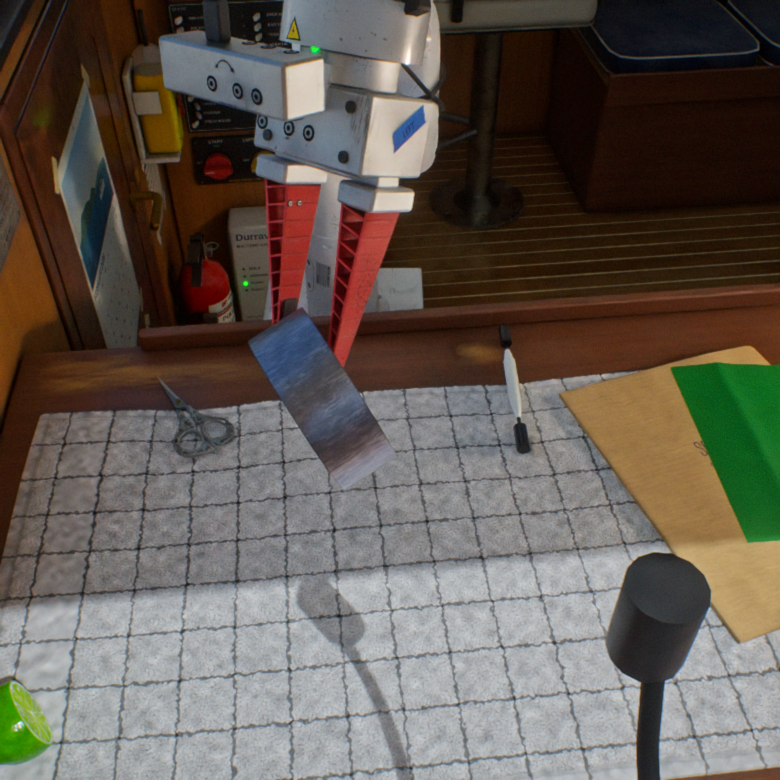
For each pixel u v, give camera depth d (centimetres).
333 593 68.0
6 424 81.8
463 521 73.0
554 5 216.0
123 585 68.6
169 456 78.3
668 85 247.0
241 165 193.0
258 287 206.4
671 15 263.4
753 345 89.5
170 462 77.7
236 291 208.2
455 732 60.1
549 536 71.9
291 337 46.9
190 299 189.1
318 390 45.5
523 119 310.3
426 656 64.2
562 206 278.5
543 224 271.2
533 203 279.8
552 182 289.0
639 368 87.1
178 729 60.2
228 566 69.8
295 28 43.5
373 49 42.9
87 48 128.6
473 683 62.6
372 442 46.9
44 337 97.8
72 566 69.9
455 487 75.6
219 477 76.5
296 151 46.7
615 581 68.7
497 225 269.7
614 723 60.5
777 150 267.0
